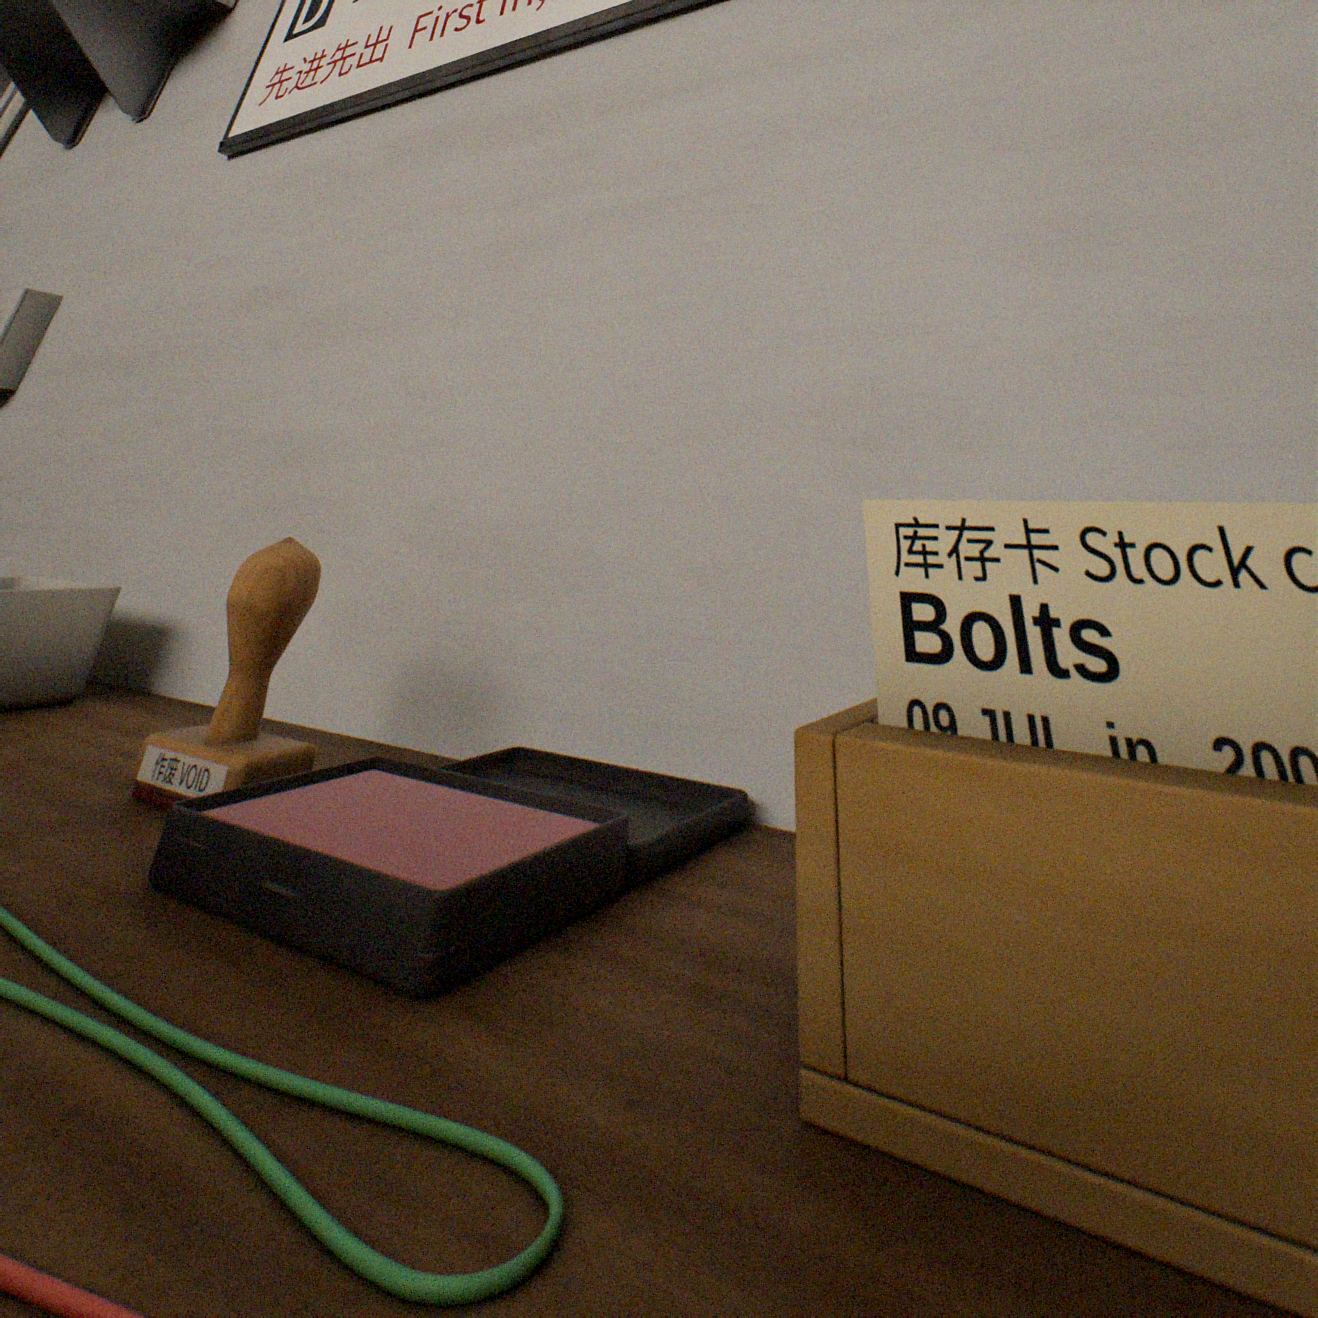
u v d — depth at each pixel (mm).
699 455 340
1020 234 317
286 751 260
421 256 501
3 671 376
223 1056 136
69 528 549
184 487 507
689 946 181
